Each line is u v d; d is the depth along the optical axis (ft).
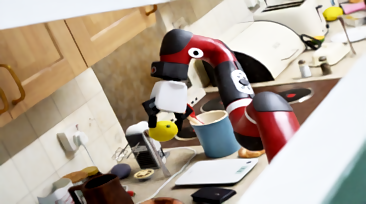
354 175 1.513
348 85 1.867
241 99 9.210
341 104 1.780
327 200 1.423
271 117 8.364
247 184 9.774
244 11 14.584
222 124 10.525
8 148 9.853
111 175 9.562
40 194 9.791
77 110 10.880
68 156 10.634
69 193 9.615
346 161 1.536
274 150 8.115
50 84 8.816
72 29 9.201
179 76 9.484
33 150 10.167
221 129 10.529
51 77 8.842
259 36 13.182
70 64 9.100
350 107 1.753
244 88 9.306
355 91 1.825
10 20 3.267
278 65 12.896
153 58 12.300
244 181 9.865
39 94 8.669
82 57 9.288
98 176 9.664
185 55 9.514
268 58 12.813
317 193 1.452
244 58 12.686
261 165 10.139
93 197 9.413
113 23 9.823
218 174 10.083
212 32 13.683
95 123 11.123
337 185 1.461
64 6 3.152
